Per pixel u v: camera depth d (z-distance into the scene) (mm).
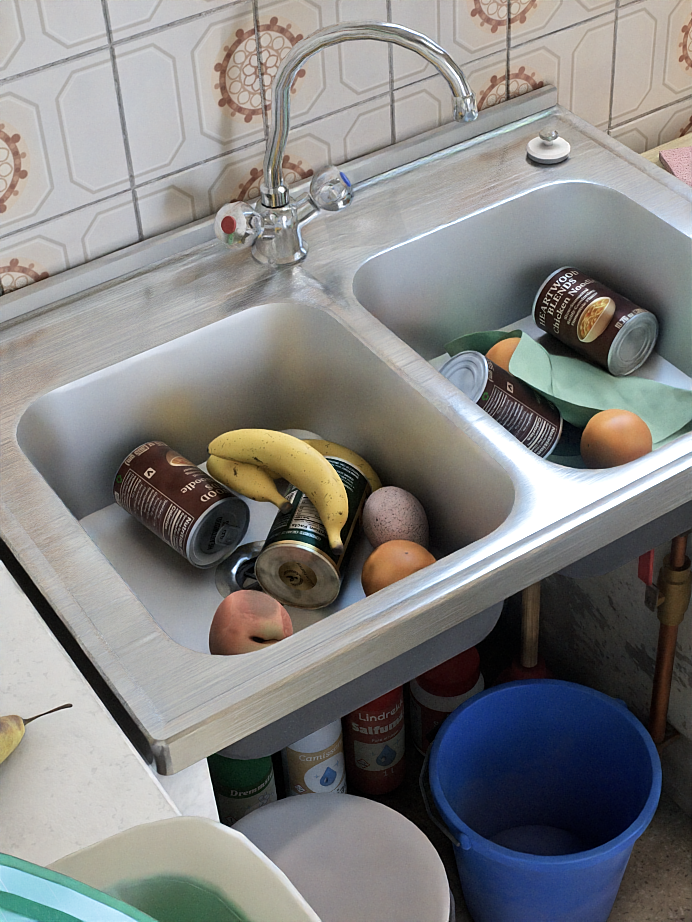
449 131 1758
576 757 2032
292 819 1792
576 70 1837
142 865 580
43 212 1546
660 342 1718
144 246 1617
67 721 1198
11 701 1215
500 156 1759
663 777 2146
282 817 1793
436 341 1732
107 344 1541
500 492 1396
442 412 1444
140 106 1541
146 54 1513
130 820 1128
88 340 1547
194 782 1258
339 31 1463
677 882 2050
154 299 1592
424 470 1501
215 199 1652
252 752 1332
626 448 1546
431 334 1725
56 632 1309
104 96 1513
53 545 1339
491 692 1975
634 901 2033
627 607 2051
